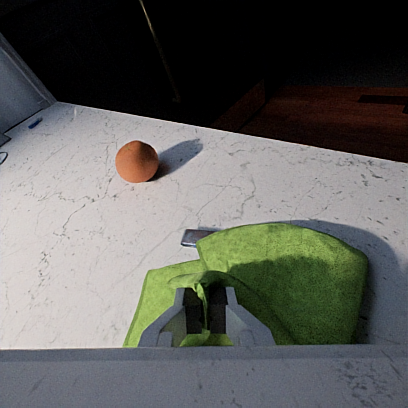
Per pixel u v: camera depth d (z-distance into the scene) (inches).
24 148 22.70
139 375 2.51
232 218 8.67
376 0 97.46
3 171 20.24
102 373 2.55
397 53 65.35
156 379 2.46
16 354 2.86
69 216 12.27
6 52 26.43
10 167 20.35
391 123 48.41
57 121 25.33
